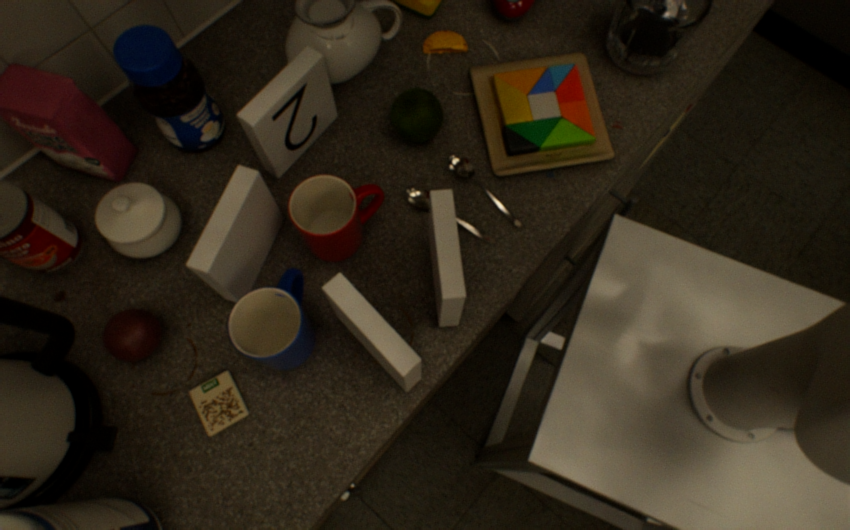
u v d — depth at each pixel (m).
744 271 0.820
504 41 0.860
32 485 0.588
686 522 0.703
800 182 1.828
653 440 0.735
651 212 1.773
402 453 1.504
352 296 0.583
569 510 1.470
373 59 0.841
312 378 0.678
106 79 0.780
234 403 0.659
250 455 0.646
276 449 0.650
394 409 0.669
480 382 1.574
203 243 0.597
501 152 0.783
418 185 0.772
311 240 0.659
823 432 0.454
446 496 1.471
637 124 0.817
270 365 0.632
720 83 1.951
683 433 0.739
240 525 0.622
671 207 1.782
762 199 1.802
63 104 0.637
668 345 0.779
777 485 0.722
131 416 0.657
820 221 1.782
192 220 0.743
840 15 1.811
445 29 0.864
